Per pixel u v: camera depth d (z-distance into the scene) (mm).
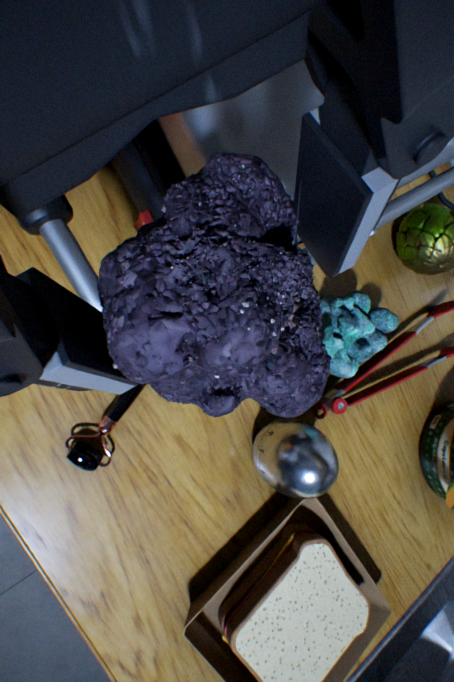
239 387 86
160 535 274
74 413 252
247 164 80
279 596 273
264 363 77
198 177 84
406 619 369
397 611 369
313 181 74
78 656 1058
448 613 599
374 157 57
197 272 70
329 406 314
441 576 392
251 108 169
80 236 256
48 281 69
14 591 998
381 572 362
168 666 274
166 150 219
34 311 61
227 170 79
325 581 291
